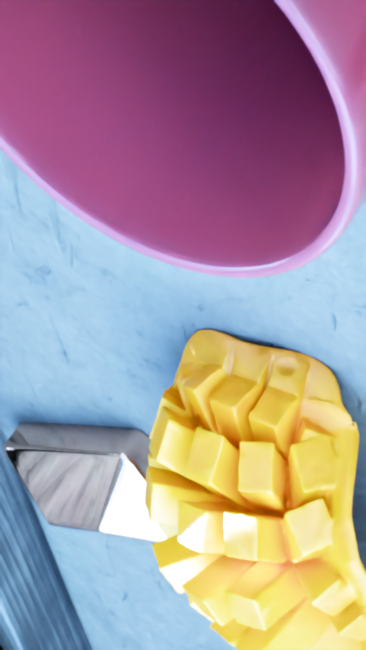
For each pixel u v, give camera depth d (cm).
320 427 43.4
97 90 26.7
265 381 44.1
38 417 57.4
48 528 65.6
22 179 45.2
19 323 52.4
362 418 44.6
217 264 24.7
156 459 44.8
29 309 51.2
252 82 27.7
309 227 23.7
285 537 44.0
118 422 53.9
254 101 27.4
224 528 42.8
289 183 25.5
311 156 25.9
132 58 27.2
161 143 26.7
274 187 25.7
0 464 63.5
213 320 45.1
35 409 57.0
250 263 24.2
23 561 68.1
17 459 57.5
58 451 55.4
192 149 26.7
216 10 28.4
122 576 65.0
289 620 44.9
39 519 65.6
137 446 53.1
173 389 47.7
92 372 52.1
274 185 25.7
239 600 43.2
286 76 27.8
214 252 24.9
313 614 45.4
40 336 52.3
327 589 42.5
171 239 25.4
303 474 42.6
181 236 25.5
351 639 46.7
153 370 49.6
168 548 46.7
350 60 19.9
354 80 20.0
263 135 26.8
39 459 56.4
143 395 51.3
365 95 20.3
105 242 45.2
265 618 43.4
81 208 25.7
